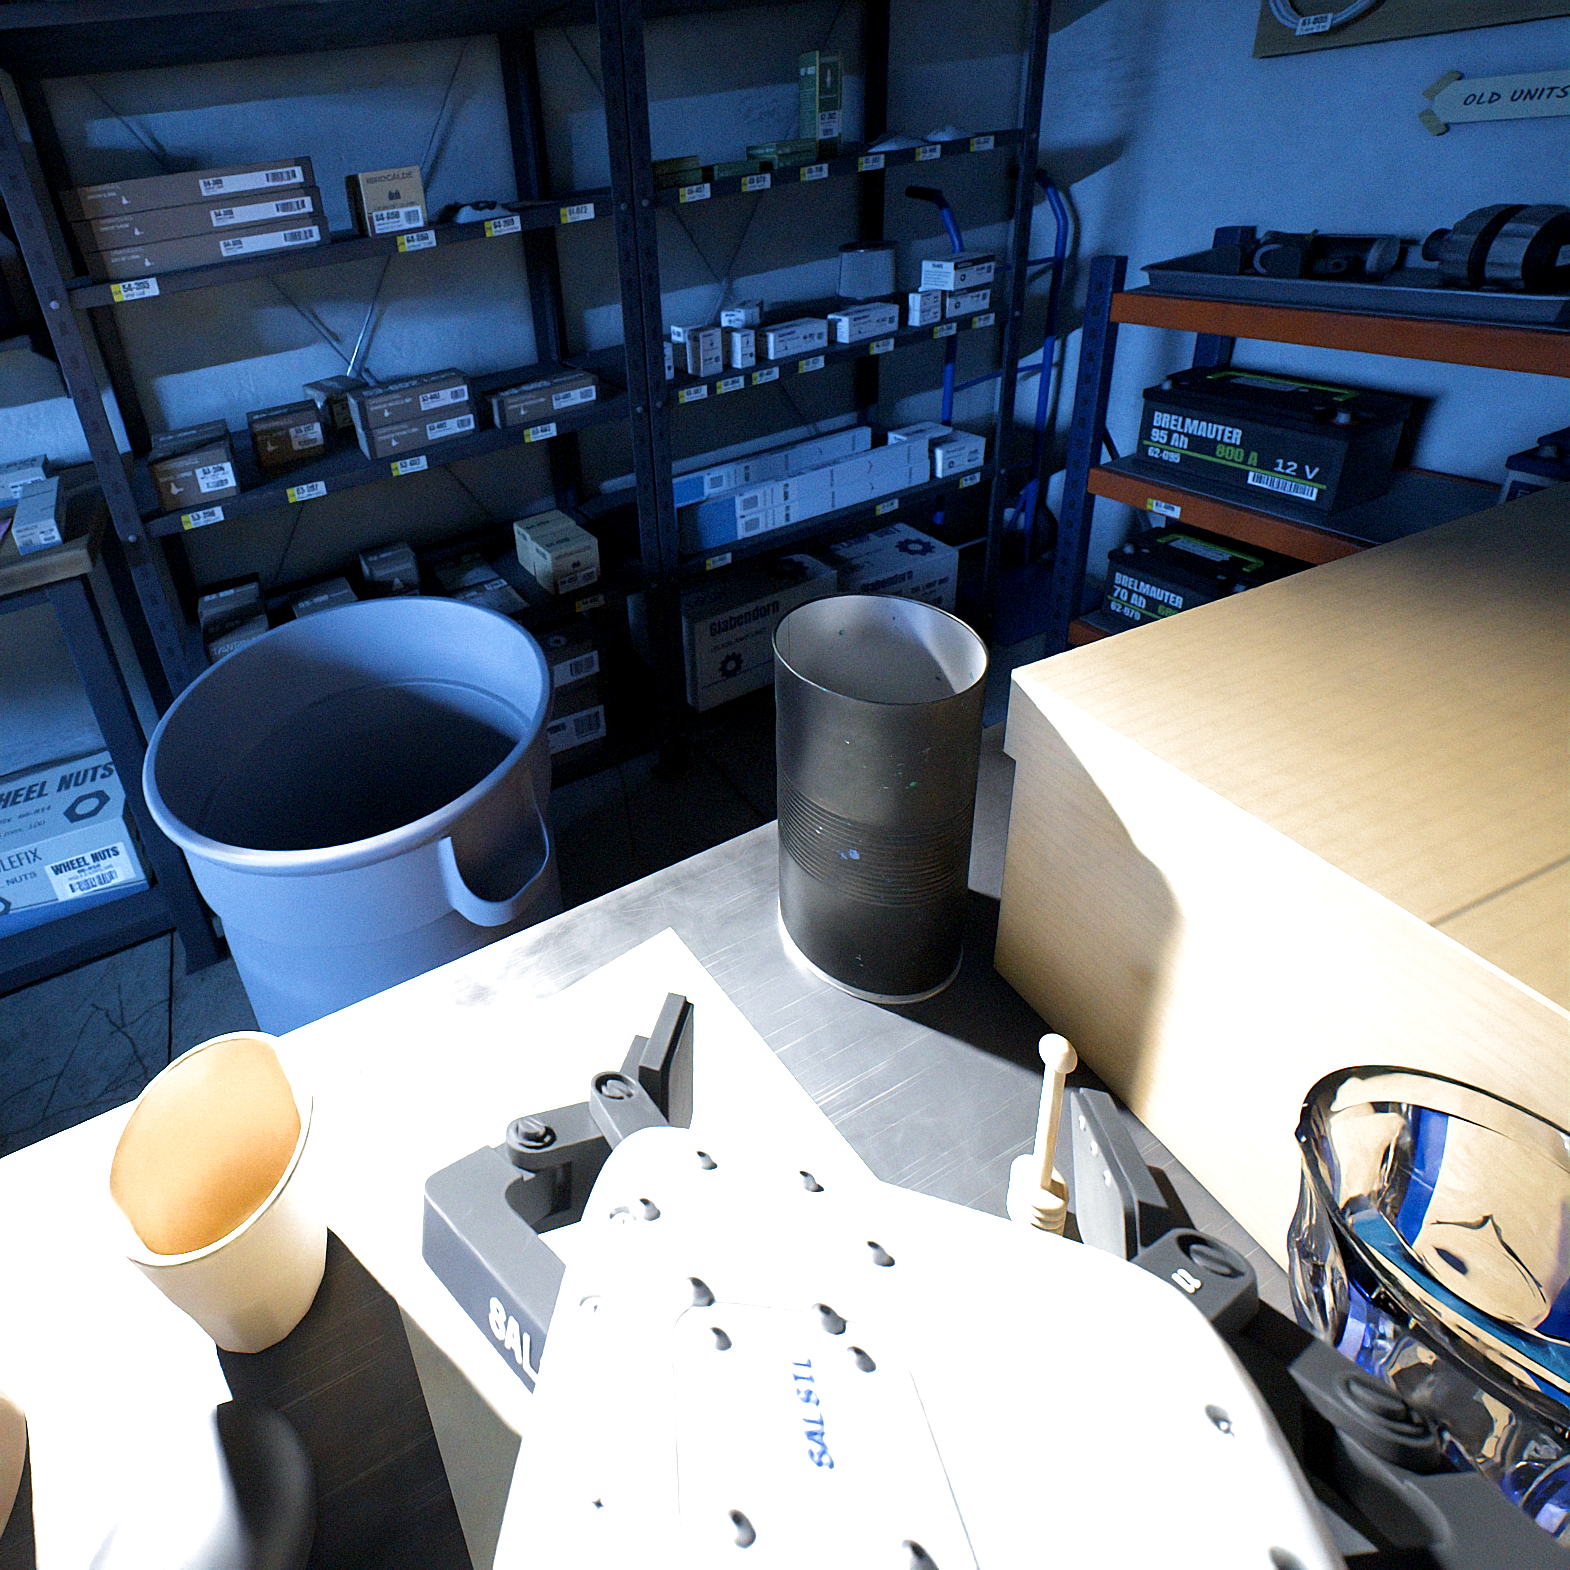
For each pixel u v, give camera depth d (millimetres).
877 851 404
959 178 2205
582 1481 98
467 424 1462
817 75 1571
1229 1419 110
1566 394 1420
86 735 1818
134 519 1268
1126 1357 116
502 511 2018
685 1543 90
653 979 469
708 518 1702
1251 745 321
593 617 2193
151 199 1182
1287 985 296
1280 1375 130
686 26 1818
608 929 505
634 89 1344
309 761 1358
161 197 1186
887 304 1738
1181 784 314
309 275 1695
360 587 1792
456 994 479
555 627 1752
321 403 1601
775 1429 102
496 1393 321
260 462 1461
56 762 1650
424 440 1440
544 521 1745
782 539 1753
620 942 496
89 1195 407
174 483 1307
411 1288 355
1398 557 422
